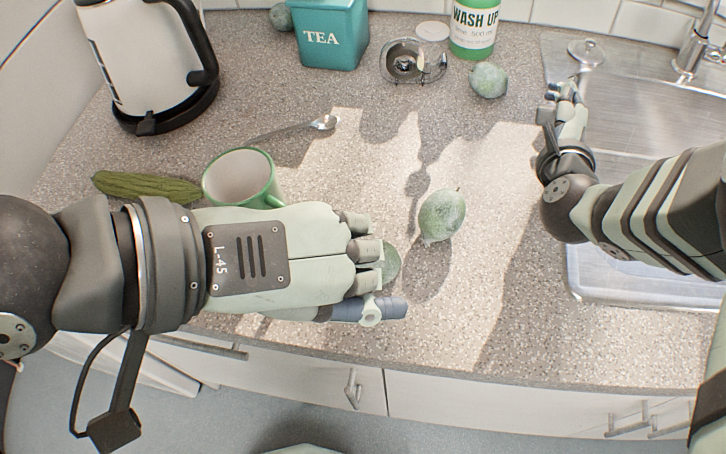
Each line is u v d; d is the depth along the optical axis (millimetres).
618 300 438
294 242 212
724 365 93
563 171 412
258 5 782
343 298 244
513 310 445
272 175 440
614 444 1126
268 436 1205
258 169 490
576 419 784
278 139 595
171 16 537
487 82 579
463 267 475
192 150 594
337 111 619
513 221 504
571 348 418
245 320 453
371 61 679
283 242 210
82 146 617
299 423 1224
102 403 1260
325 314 236
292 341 439
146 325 178
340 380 760
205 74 565
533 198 520
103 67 533
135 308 172
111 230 168
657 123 699
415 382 672
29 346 141
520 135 578
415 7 740
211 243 196
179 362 966
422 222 469
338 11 574
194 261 181
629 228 260
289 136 597
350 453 1172
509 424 925
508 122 592
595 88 675
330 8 571
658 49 685
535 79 641
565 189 387
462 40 642
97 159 598
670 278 628
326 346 434
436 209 458
